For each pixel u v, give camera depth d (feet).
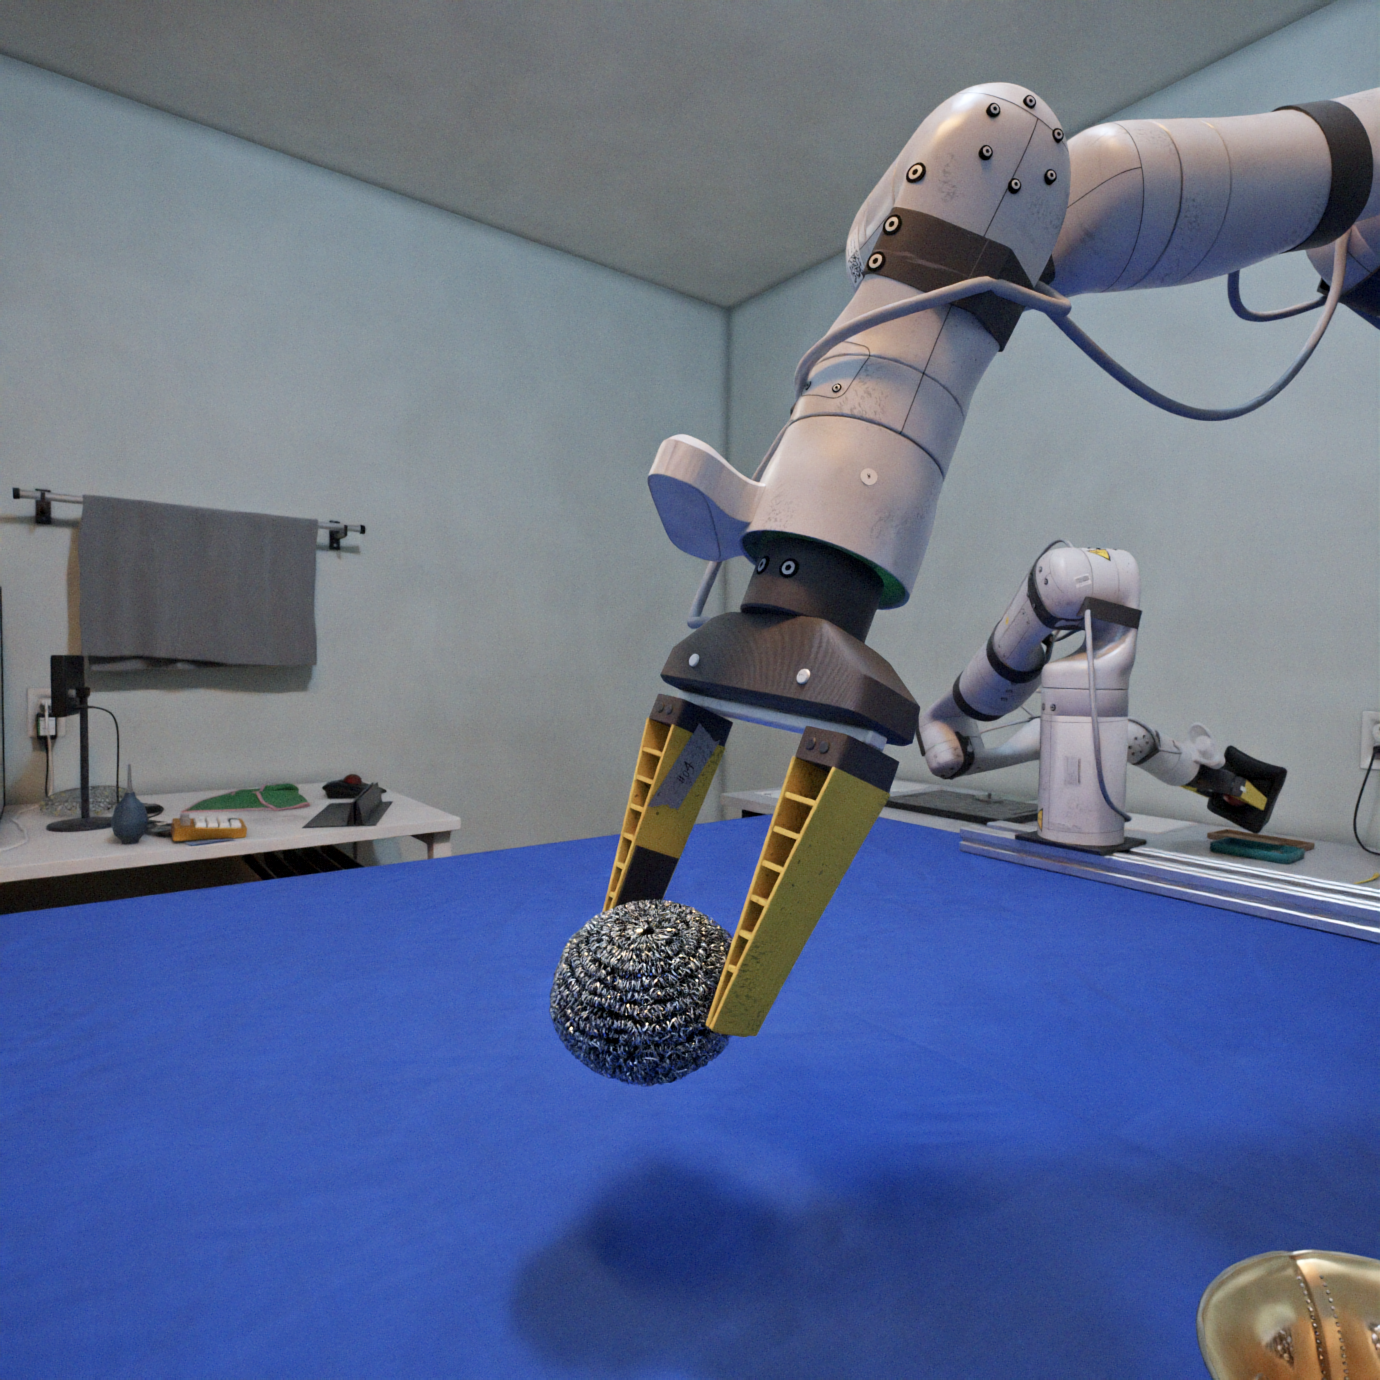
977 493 7.693
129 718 6.803
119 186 6.633
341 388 7.703
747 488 1.093
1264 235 1.269
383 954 2.151
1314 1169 1.272
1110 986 1.995
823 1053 1.632
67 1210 1.144
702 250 8.956
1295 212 1.257
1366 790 5.438
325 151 7.300
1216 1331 0.610
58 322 6.431
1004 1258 1.072
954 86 6.372
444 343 8.276
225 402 7.136
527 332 8.814
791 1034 1.714
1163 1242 1.105
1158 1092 1.497
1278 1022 1.802
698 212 8.203
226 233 7.095
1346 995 1.958
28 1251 1.064
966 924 2.461
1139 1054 1.644
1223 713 6.098
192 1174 1.226
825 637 0.991
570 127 6.926
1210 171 1.192
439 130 6.989
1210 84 6.109
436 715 8.365
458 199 8.031
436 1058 1.592
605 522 9.484
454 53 6.100
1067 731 3.047
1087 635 2.921
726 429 10.517
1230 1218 1.155
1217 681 6.127
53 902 6.545
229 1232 1.103
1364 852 5.245
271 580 7.074
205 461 7.062
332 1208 1.154
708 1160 1.276
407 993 1.901
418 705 8.250
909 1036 1.711
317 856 6.709
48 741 6.268
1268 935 2.395
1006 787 7.498
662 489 1.075
